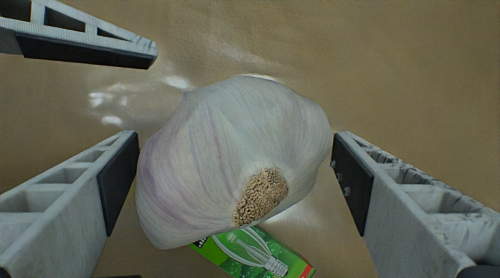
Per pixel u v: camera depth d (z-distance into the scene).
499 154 0.319
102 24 0.106
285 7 0.313
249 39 0.309
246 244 0.263
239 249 0.262
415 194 0.083
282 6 0.313
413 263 0.072
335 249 0.304
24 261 0.060
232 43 0.308
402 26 0.320
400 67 0.318
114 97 0.299
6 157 0.290
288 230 0.303
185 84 0.303
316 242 0.304
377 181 0.090
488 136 0.320
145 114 0.300
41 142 0.293
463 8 0.325
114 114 0.298
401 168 0.095
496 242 0.071
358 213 0.101
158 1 0.306
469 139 0.318
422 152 0.315
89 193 0.087
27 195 0.082
